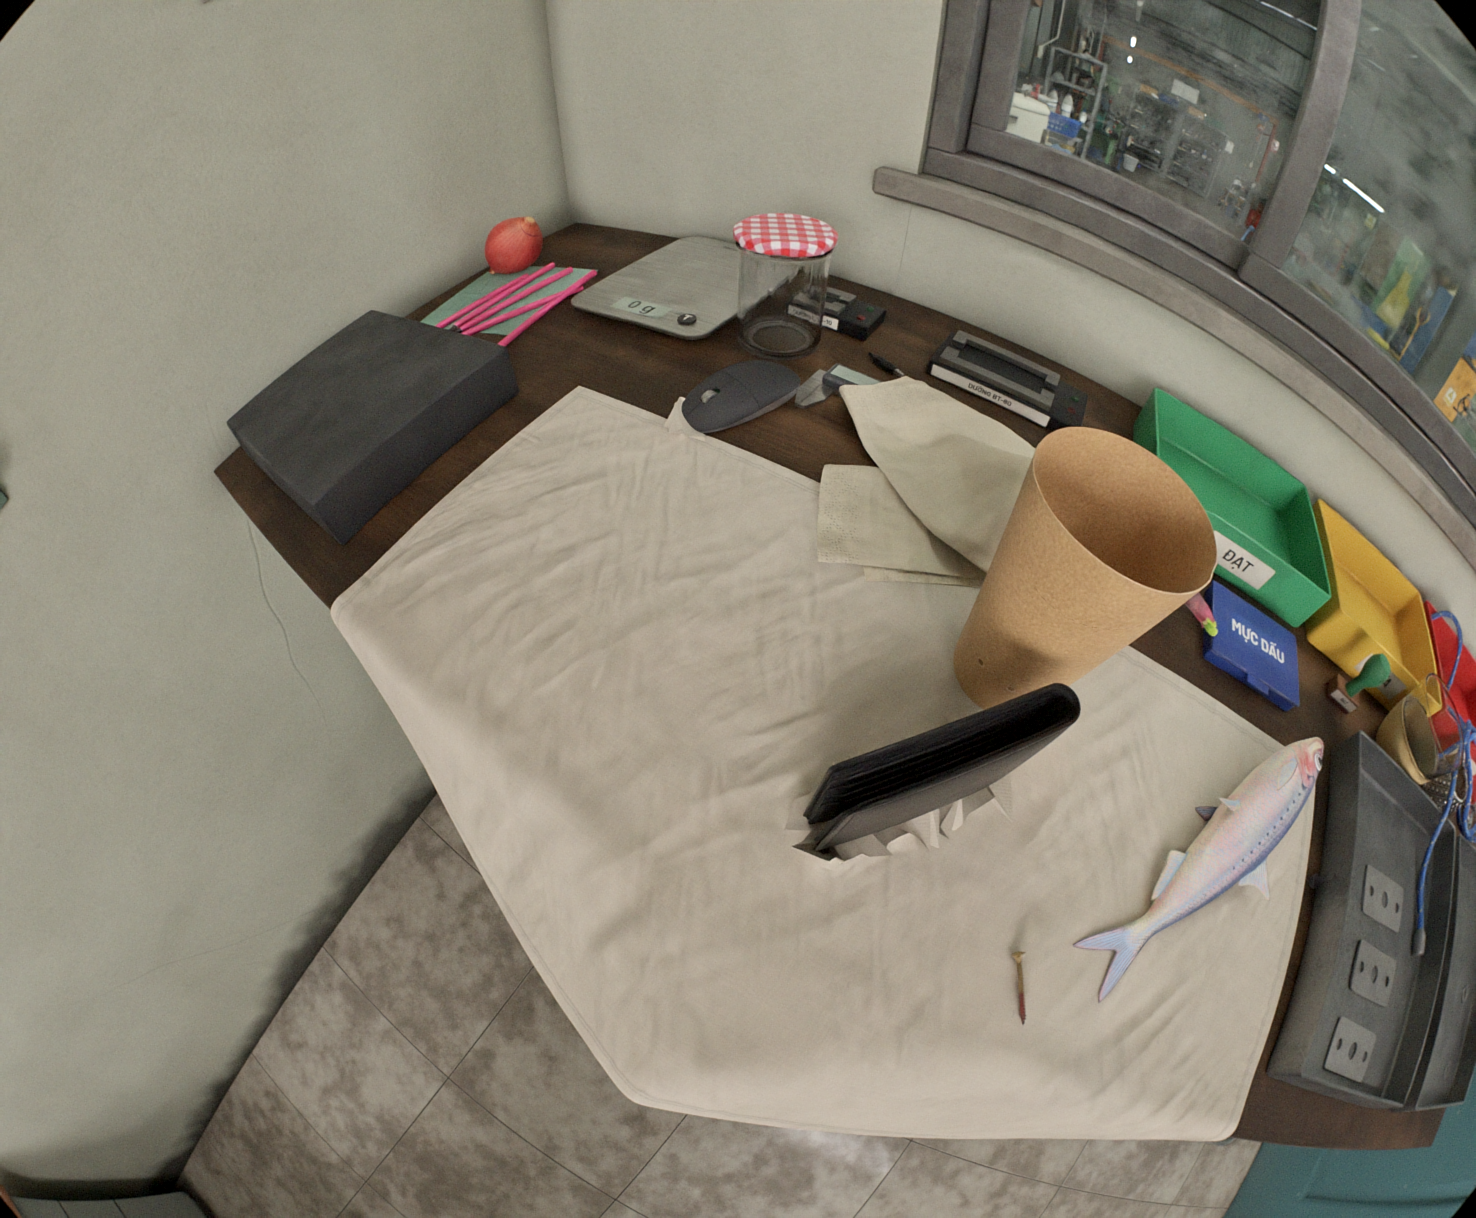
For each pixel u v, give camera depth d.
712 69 0.423
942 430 0.411
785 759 0.285
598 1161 0.708
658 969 0.227
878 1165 0.704
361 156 0.380
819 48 0.360
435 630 0.323
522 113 0.502
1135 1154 0.623
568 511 0.373
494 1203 0.626
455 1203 0.610
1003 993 0.218
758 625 0.327
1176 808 0.261
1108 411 0.460
